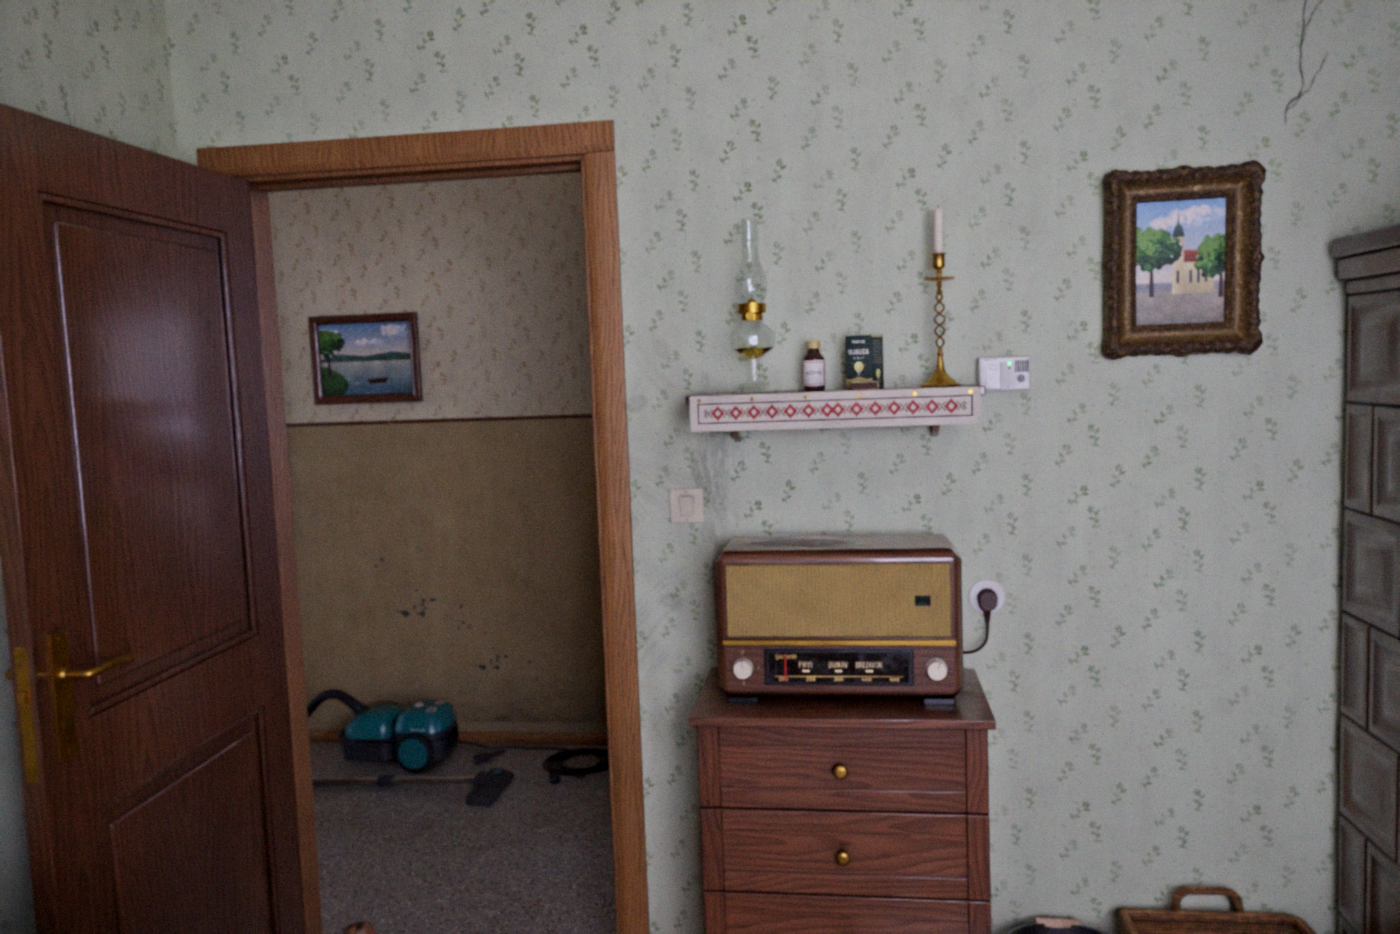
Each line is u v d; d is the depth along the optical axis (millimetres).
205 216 2383
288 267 4439
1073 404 2366
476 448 4401
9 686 2056
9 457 1795
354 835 3672
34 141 1868
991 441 2400
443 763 4312
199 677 2311
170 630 2220
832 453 2453
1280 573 2341
